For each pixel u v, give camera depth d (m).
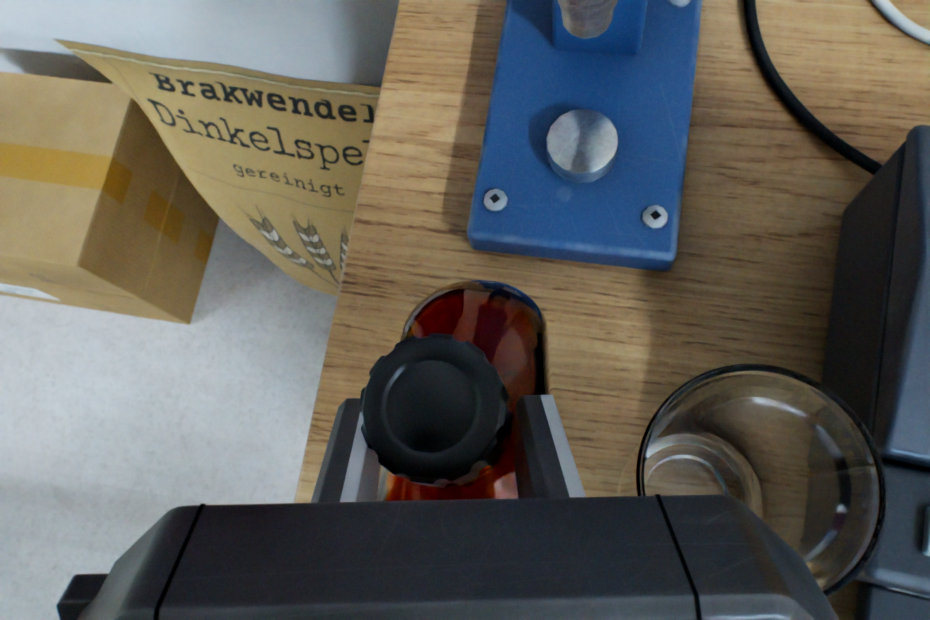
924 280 0.265
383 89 0.431
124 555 0.127
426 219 0.407
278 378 1.213
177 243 1.182
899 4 0.408
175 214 1.165
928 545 0.259
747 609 0.107
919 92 0.394
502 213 0.379
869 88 0.397
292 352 1.221
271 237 0.971
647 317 0.380
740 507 0.126
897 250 0.291
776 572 0.113
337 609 0.106
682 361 0.372
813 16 0.412
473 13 0.437
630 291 0.384
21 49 1.148
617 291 0.385
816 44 0.407
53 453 1.224
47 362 1.266
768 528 0.130
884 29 0.405
